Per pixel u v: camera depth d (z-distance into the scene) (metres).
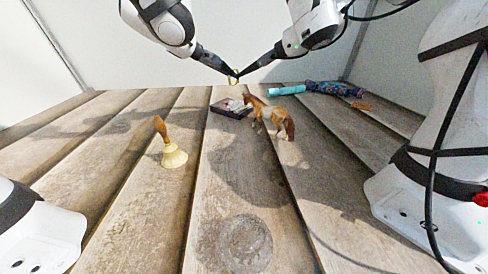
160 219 0.338
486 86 0.195
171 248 0.294
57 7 0.770
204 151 0.522
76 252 0.281
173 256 0.284
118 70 0.972
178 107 0.807
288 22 0.932
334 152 0.516
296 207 0.360
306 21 0.350
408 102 0.790
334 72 1.162
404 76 0.798
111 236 0.311
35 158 0.497
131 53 0.926
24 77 0.717
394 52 0.836
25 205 0.240
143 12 0.287
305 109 0.783
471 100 0.207
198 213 0.349
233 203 0.369
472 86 0.202
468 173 0.238
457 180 0.248
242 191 0.395
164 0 0.284
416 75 0.747
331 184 0.412
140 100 0.885
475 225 0.250
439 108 0.245
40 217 0.257
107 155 0.507
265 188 0.402
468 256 0.261
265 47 0.999
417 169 0.279
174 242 0.302
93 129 0.636
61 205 0.366
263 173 0.443
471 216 0.252
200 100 0.882
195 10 0.844
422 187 0.282
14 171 0.452
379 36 0.909
